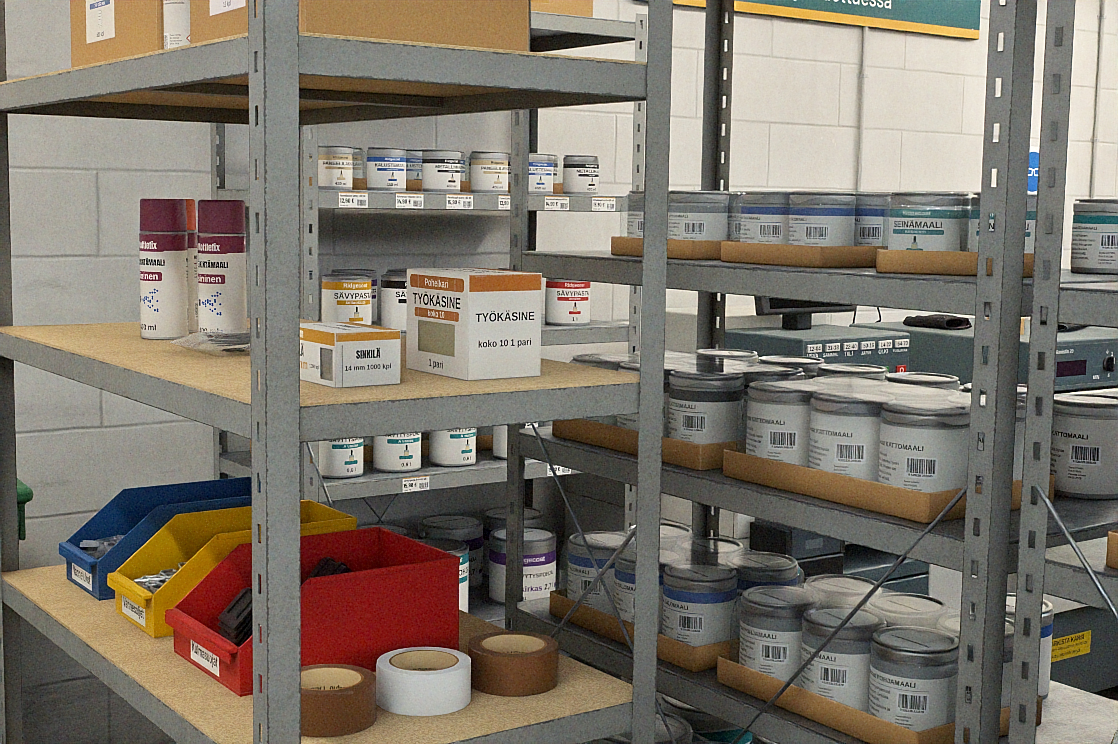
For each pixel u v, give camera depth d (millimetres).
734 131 4563
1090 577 1603
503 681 1767
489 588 3745
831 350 3886
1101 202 1940
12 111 2239
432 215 3980
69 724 3549
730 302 4625
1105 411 1973
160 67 1639
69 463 3485
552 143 4179
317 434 1492
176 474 3639
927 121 5056
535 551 3677
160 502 2347
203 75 1543
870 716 1907
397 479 3378
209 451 3683
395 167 3358
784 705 2036
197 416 1605
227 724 1659
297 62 1437
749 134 4599
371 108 2256
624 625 2321
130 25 2012
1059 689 2143
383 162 3350
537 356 1733
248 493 2432
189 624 1840
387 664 1727
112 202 3480
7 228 2265
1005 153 1663
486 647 1836
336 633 1816
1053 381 1627
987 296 1693
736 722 2083
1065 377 4352
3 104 2143
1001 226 1672
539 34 3918
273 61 1423
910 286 1786
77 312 3460
